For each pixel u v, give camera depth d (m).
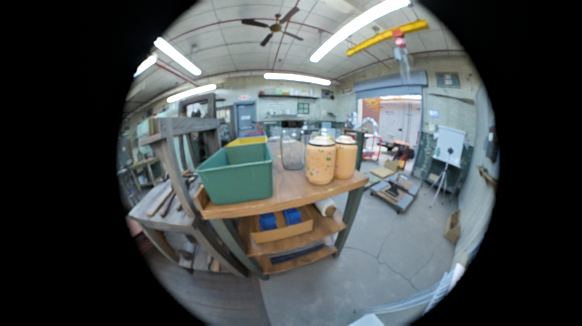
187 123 0.296
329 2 0.529
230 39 1.225
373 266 0.616
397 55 0.835
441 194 1.255
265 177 0.330
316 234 0.563
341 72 3.695
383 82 2.458
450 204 0.901
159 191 0.310
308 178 0.496
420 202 1.265
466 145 0.634
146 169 0.992
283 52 2.352
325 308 0.333
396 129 3.537
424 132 1.834
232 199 0.308
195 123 0.364
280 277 0.589
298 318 0.254
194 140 2.703
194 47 0.815
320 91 4.652
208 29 0.602
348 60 2.667
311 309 0.331
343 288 0.482
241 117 3.909
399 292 0.276
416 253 0.549
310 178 0.465
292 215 0.633
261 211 0.336
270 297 0.400
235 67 2.637
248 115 4.004
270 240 0.497
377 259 0.672
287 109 4.384
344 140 0.474
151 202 0.197
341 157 0.475
